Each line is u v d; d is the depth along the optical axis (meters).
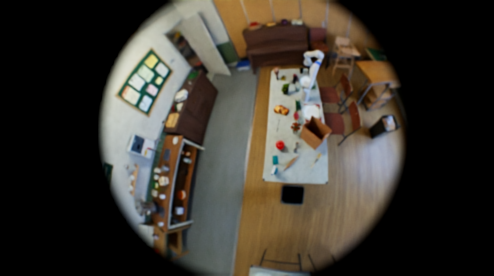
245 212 1.851
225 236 1.726
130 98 1.294
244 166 2.199
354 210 1.331
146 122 1.654
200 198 2.158
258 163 2.154
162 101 1.971
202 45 2.554
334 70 2.312
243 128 2.529
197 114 2.441
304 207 1.638
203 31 2.037
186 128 2.151
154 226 1.334
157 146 1.887
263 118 2.494
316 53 1.091
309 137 1.162
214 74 3.682
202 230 1.857
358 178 1.521
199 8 1.762
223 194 2.083
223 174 2.245
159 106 1.913
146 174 1.595
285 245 1.433
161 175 1.738
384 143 1.531
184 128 2.100
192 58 5.030
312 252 1.246
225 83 3.299
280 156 1.379
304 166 1.256
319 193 1.658
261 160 2.162
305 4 1.550
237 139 2.465
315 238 1.351
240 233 1.702
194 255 1.618
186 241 1.796
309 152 1.300
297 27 1.871
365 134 1.745
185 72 2.477
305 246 1.334
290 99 1.644
